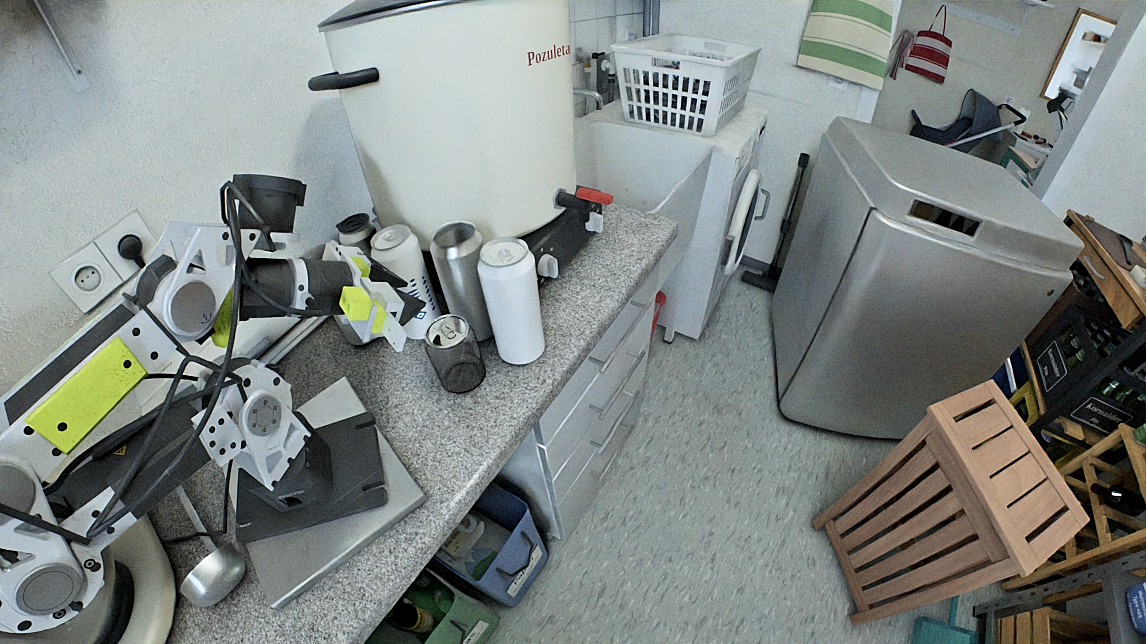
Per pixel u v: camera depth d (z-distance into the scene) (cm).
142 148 38.7
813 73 132.1
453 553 109.0
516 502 90.3
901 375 108.5
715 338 176.3
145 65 34.1
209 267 24.2
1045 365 94.0
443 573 109.7
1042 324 100.8
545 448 68.5
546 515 99.1
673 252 116.9
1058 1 135.7
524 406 51.9
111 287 40.0
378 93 40.9
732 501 126.2
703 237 141.1
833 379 120.8
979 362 96.3
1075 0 128.4
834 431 140.8
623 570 113.0
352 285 38.7
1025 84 181.7
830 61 121.1
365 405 52.0
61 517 15.2
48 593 12.5
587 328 60.8
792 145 157.2
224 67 44.6
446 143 45.7
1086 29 133.0
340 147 71.4
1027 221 70.7
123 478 18.8
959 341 92.8
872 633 88.7
